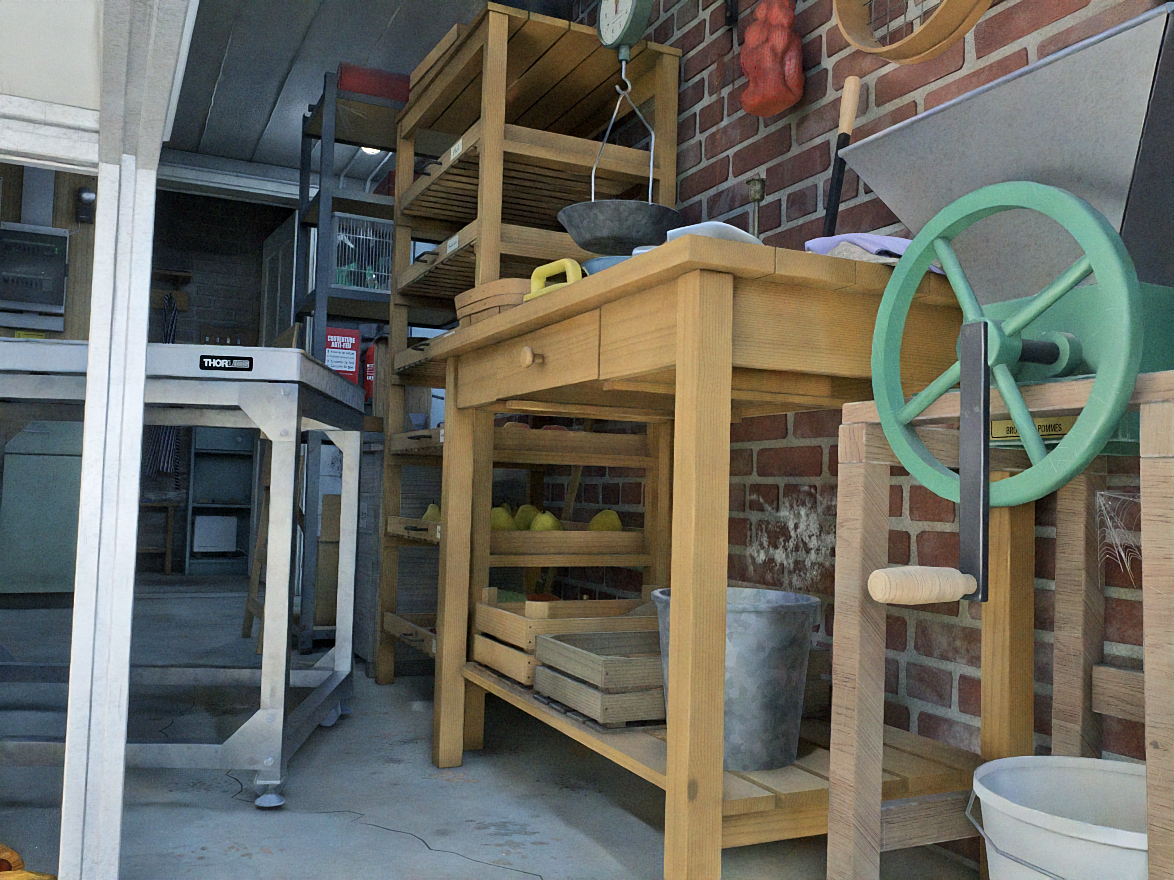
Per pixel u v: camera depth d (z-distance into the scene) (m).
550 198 2.686
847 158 1.154
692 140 2.406
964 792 1.208
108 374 0.765
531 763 2.051
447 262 2.461
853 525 1.126
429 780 1.911
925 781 1.312
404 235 2.897
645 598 2.171
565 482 2.977
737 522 2.145
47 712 2.371
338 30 3.517
